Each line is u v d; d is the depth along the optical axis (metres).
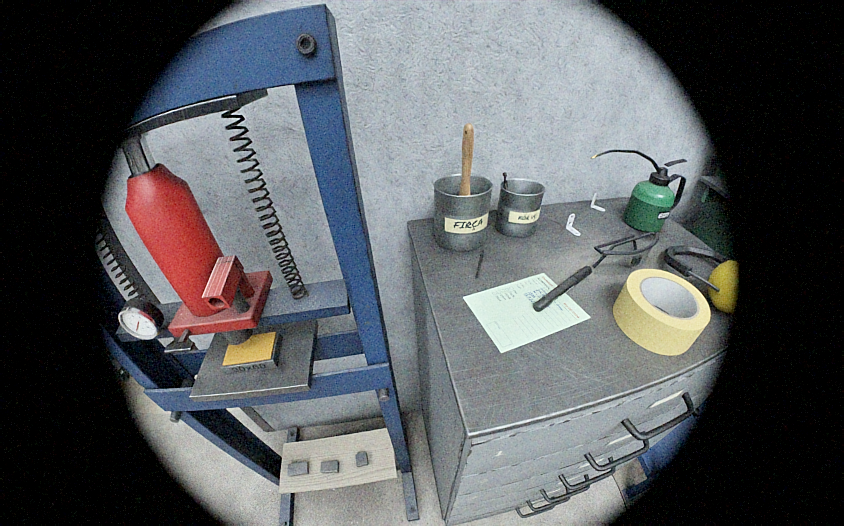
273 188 0.527
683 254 0.475
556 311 0.389
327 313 0.422
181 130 0.430
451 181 0.523
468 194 0.484
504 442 0.292
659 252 0.483
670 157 0.619
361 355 0.895
